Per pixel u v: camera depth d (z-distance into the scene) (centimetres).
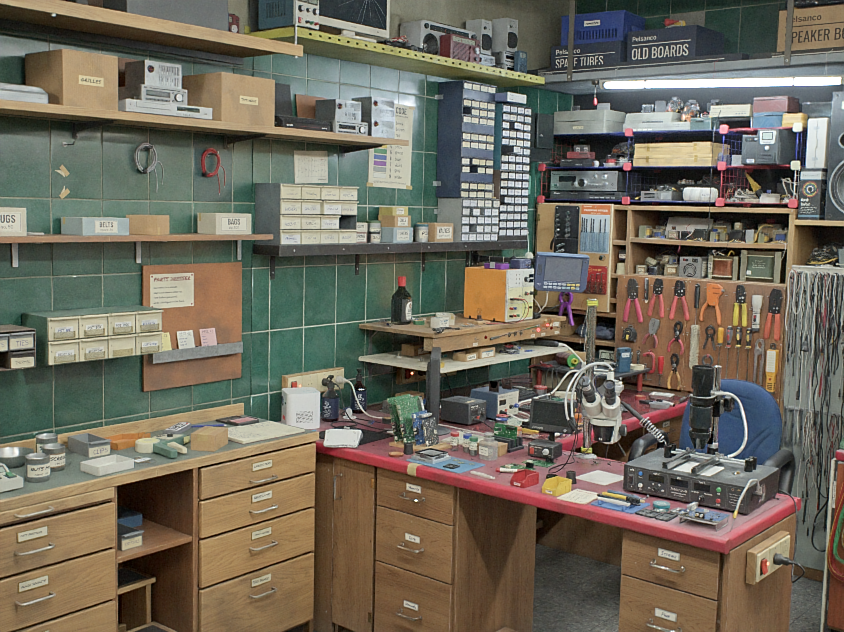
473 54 484.1
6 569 297.9
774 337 488.2
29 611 304.7
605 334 556.5
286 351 439.1
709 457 343.2
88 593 319.9
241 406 420.6
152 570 370.0
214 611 360.2
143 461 340.2
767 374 490.0
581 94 592.6
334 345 461.6
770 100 494.1
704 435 337.9
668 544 308.9
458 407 441.8
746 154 491.3
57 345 336.6
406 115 485.6
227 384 416.0
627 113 574.1
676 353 523.0
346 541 399.2
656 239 529.1
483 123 506.7
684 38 500.8
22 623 303.3
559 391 510.0
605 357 560.1
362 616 396.1
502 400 453.3
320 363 455.7
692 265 518.7
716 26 537.6
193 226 396.1
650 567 313.3
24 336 328.1
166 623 366.4
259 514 372.7
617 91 573.9
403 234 469.7
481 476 356.5
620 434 366.5
